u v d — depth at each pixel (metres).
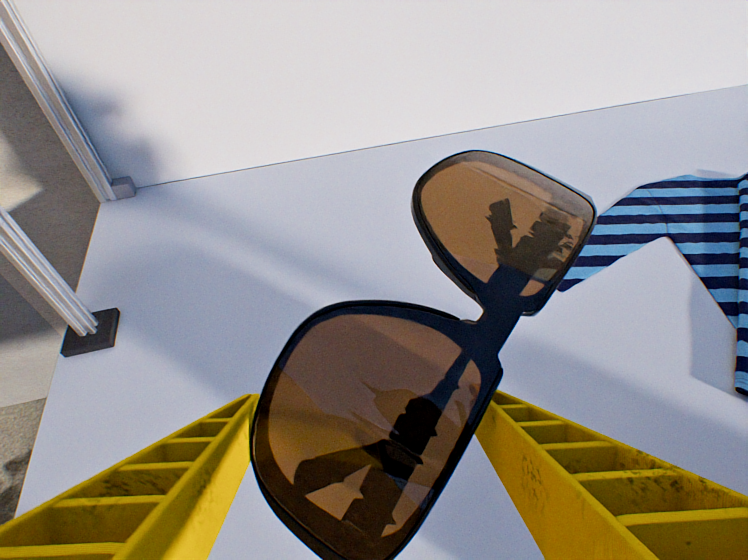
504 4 0.706
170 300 0.584
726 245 0.612
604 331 0.523
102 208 0.733
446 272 0.125
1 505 1.176
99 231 0.691
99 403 0.482
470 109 0.830
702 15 0.811
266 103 0.723
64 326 1.192
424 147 0.828
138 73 0.642
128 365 0.515
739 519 0.060
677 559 0.060
